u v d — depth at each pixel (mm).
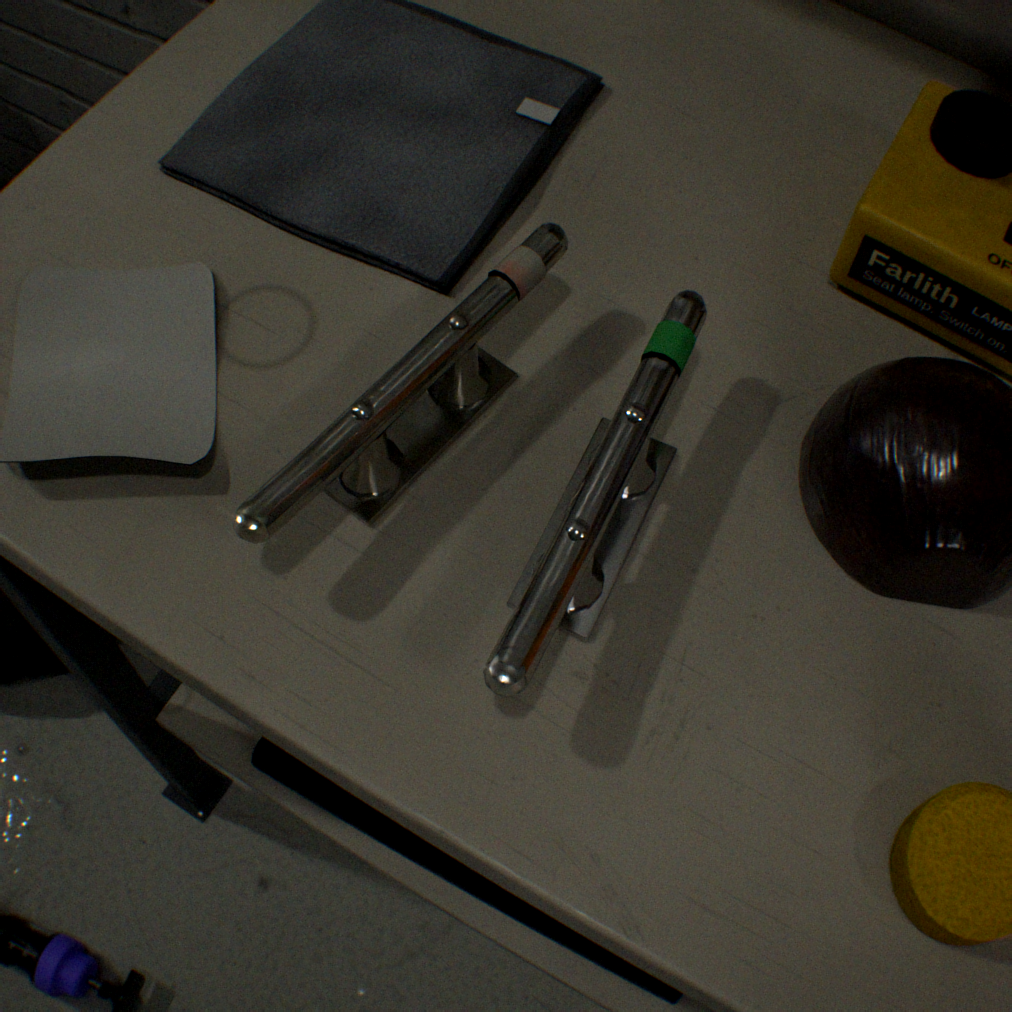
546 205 636
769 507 552
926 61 715
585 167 651
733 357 593
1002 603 533
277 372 578
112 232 619
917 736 501
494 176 627
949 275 559
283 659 508
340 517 542
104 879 1312
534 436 566
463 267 607
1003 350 575
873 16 729
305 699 500
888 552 510
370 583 527
